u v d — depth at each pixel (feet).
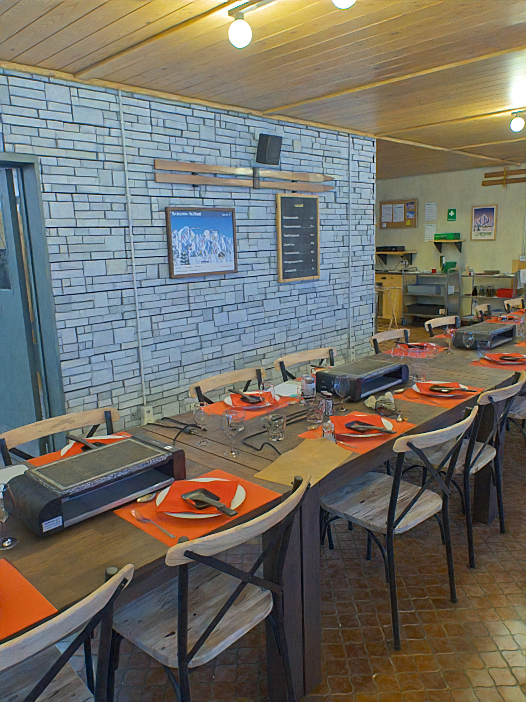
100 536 4.831
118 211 11.946
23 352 11.941
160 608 5.424
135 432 7.468
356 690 6.256
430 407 8.112
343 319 18.419
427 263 31.455
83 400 11.880
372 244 19.008
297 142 15.726
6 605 3.939
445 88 12.749
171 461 5.726
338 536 9.488
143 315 12.709
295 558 5.799
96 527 4.988
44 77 10.503
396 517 7.016
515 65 11.161
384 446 6.797
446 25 8.889
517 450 12.948
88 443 6.811
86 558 4.499
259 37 9.136
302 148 15.911
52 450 12.119
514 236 27.947
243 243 14.706
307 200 16.204
